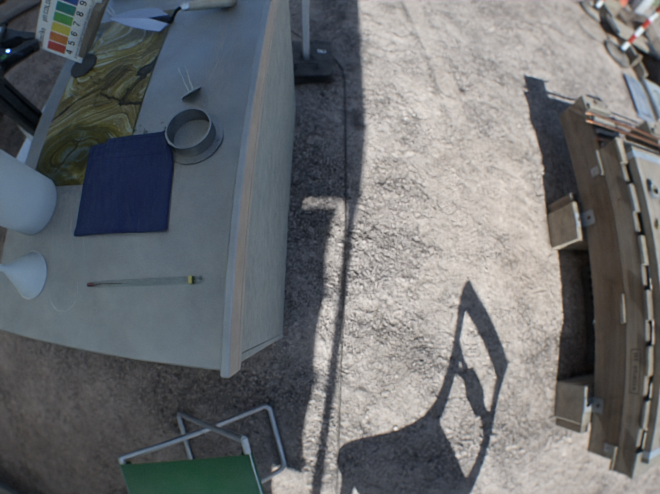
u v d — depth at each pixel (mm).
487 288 1215
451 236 1262
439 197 1299
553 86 1486
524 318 1187
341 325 1177
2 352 1095
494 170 1338
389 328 1177
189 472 658
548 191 1323
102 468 1007
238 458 664
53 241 439
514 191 1317
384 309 1193
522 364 1143
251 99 441
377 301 1199
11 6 1530
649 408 615
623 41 1632
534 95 1458
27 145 821
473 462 1050
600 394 884
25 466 965
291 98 1082
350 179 1310
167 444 763
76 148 476
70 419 1050
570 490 989
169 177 458
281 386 1121
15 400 1046
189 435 825
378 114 1385
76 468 995
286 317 1181
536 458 1042
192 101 498
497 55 1516
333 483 1035
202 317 419
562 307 1197
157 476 648
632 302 770
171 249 440
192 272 433
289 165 1144
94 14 299
